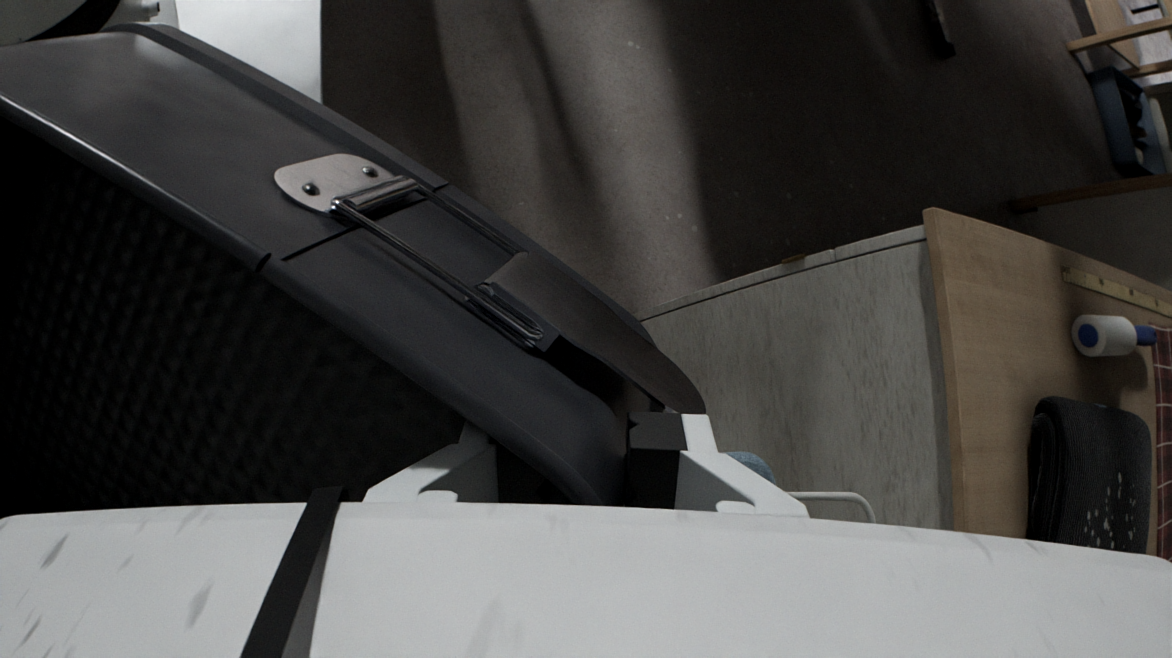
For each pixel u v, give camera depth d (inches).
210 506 3.85
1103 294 30.28
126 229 6.78
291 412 8.06
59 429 8.75
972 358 26.85
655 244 56.76
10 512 9.94
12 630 3.11
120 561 3.46
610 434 5.60
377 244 5.09
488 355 5.06
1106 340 27.80
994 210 70.86
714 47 54.41
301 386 7.83
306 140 5.55
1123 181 56.31
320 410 7.98
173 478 8.93
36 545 3.59
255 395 7.97
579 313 5.81
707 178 57.12
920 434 29.87
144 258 7.01
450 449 4.87
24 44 3.95
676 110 54.66
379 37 44.48
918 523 31.24
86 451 8.91
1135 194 55.73
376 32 44.27
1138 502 30.63
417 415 7.84
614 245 55.52
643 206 55.65
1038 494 28.53
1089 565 3.56
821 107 59.71
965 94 66.44
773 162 59.08
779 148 59.00
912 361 29.12
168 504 9.24
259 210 4.43
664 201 56.20
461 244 5.96
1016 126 70.56
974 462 27.82
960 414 27.12
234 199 4.33
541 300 5.51
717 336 41.46
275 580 3.04
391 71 45.67
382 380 7.61
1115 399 31.81
